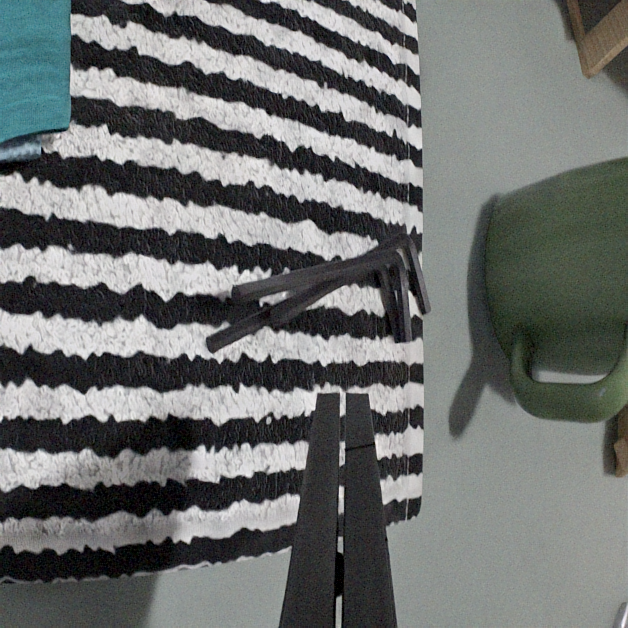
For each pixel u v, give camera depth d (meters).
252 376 0.159
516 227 0.222
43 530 0.117
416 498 0.200
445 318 0.221
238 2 0.161
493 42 0.264
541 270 0.207
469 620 0.228
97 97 0.131
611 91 0.399
